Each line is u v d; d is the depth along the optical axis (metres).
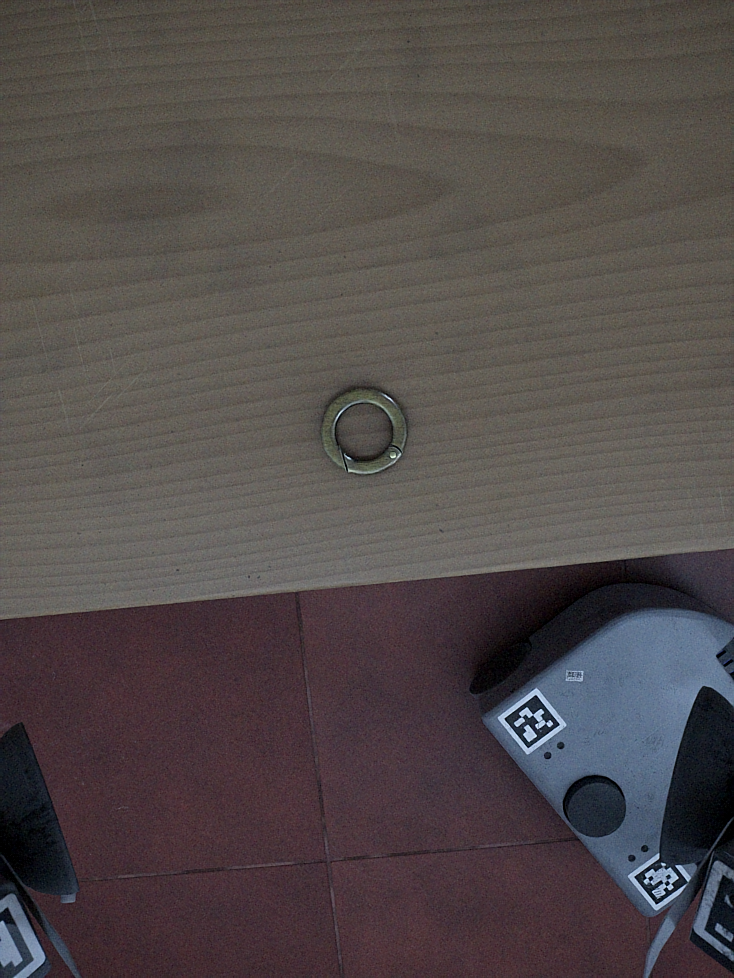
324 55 0.357
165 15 0.357
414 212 0.364
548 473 0.375
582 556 0.378
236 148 0.362
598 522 0.376
